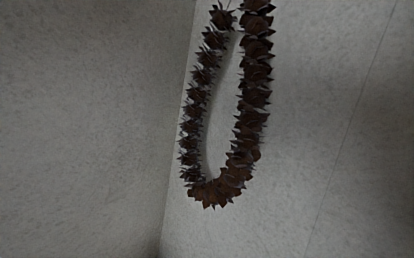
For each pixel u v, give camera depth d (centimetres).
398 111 15.6
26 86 19.2
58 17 19.6
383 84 16.2
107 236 30.8
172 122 34.1
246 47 19.0
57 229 25.0
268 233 23.5
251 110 18.9
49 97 20.7
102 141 26.0
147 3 25.4
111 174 28.3
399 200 15.8
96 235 29.3
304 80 20.1
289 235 21.8
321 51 19.0
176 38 30.0
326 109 18.9
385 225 16.4
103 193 28.2
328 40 18.6
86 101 23.3
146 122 30.2
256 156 21.1
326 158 19.0
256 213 24.6
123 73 25.6
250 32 18.7
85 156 25.0
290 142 21.4
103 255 31.3
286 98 21.5
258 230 24.5
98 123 25.0
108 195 28.9
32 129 20.4
